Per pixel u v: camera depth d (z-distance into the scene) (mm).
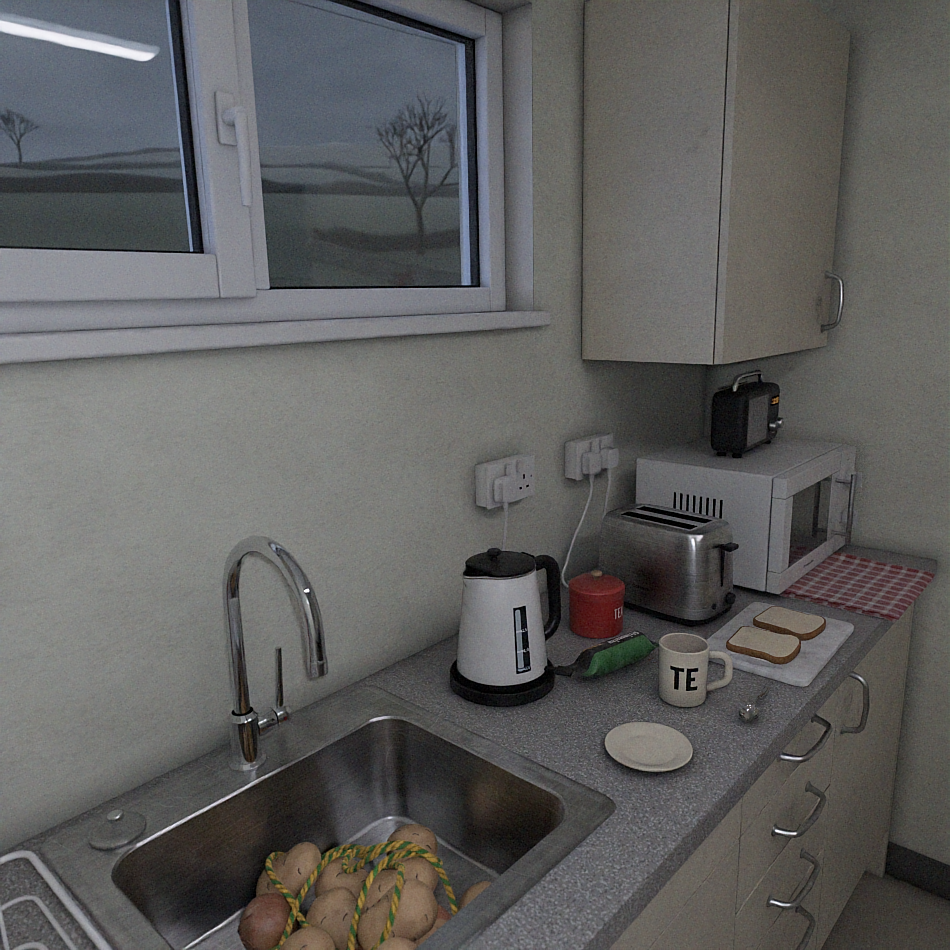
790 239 1681
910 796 2032
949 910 1980
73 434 949
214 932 1033
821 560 1839
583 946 791
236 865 1057
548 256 1596
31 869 918
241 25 1114
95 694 1012
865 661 1648
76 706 995
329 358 1219
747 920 1292
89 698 1007
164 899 983
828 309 1916
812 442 1969
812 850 1534
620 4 1519
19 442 905
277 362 1150
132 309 1052
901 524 1928
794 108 1606
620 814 990
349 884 1039
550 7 1499
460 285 1558
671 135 1497
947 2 1678
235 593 1051
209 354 1068
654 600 1577
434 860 995
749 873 1268
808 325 1829
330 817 1174
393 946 837
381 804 1245
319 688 1293
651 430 2009
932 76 1719
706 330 1520
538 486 1675
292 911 986
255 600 1176
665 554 1541
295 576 929
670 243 1538
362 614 1343
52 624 960
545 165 1550
